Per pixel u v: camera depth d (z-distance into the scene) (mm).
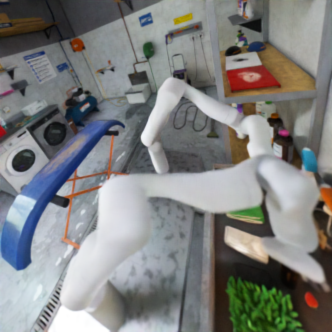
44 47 3633
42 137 2794
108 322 524
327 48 597
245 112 1501
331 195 480
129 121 3394
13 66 2831
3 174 2284
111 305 524
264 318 450
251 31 2061
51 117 2968
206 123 2540
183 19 3183
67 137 3224
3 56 2931
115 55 4220
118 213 253
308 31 761
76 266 363
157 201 908
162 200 904
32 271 1504
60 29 4049
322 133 740
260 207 688
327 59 612
